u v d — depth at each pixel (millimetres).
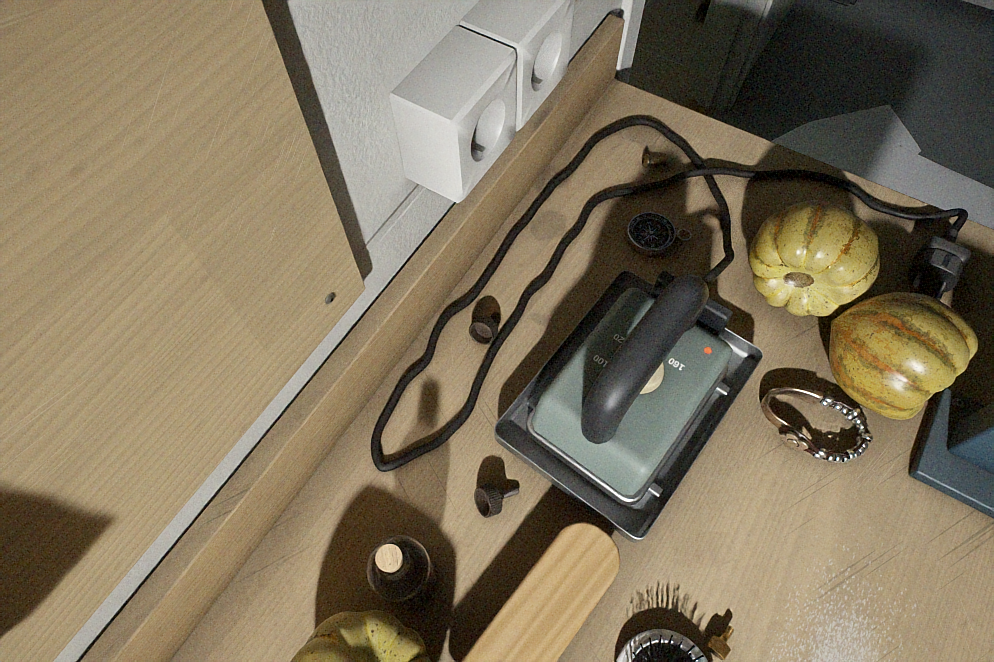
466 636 451
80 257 245
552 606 422
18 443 261
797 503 489
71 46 206
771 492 493
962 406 509
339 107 357
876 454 506
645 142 659
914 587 461
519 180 595
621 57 726
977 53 1969
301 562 475
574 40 611
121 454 316
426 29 394
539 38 427
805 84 1923
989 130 1827
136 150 244
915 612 454
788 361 544
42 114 208
